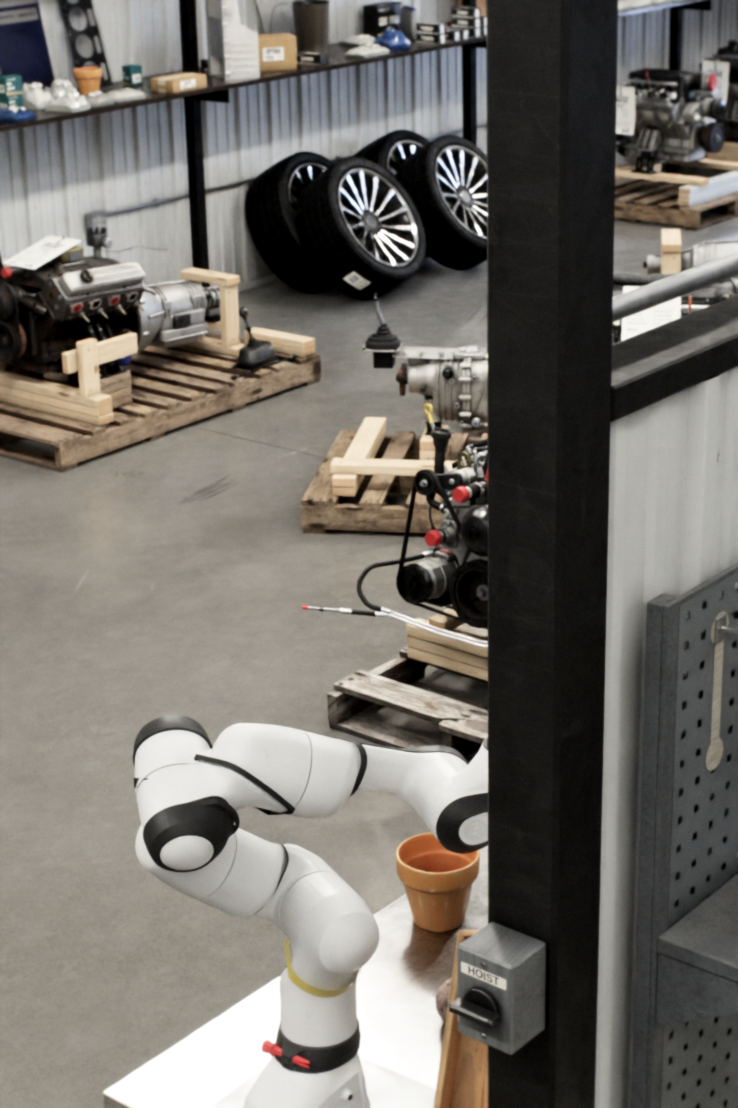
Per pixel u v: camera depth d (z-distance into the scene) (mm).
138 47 10623
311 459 8717
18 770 6047
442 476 5947
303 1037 2865
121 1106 3020
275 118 11549
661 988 2491
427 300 11288
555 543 2173
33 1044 4728
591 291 2111
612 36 2041
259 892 2728
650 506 2335
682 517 2404
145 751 2640
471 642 5888
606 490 2219
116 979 4976
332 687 6534
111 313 9083
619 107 13027
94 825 5715
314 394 9632
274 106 11492
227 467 8649
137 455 8839
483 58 12911
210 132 11142
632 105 12960
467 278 11753
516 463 2175
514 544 2210
